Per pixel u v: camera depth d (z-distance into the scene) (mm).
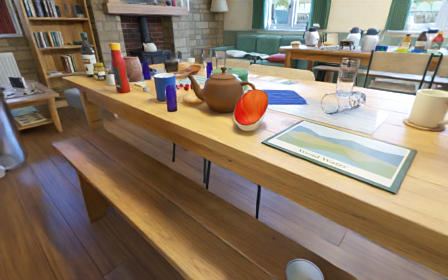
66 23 3232
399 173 468
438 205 393
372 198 409
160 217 787
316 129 663
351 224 497
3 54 2804
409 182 450
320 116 764
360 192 424
